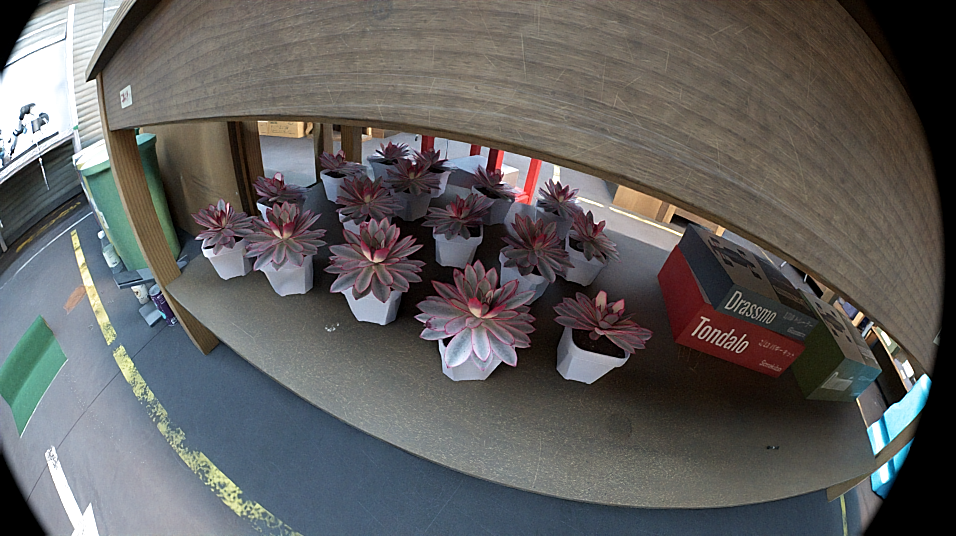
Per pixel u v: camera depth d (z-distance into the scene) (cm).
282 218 45.5
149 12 9.0
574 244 61.3
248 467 40.1
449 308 38.0
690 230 55.8
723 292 39.6
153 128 71.3
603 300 38.7
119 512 16.3
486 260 65.7
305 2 7.9
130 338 51.8
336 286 39.7
